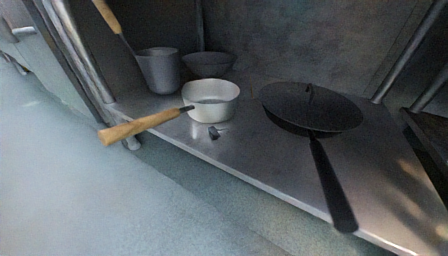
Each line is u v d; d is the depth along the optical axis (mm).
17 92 975
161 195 441
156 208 411
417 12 427
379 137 354
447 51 435
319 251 339
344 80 636
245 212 410
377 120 415
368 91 609
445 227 192
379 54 532
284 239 359
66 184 454
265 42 715
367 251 336
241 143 328
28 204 397
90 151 569
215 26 794
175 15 631
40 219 369
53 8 299
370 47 535
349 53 577
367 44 535
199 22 671
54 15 304
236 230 374
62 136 632
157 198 434
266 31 686
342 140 343
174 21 637
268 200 438
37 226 355
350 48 567
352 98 525
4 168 486
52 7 297
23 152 549
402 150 319
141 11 508
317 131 302
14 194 416
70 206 402
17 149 560
